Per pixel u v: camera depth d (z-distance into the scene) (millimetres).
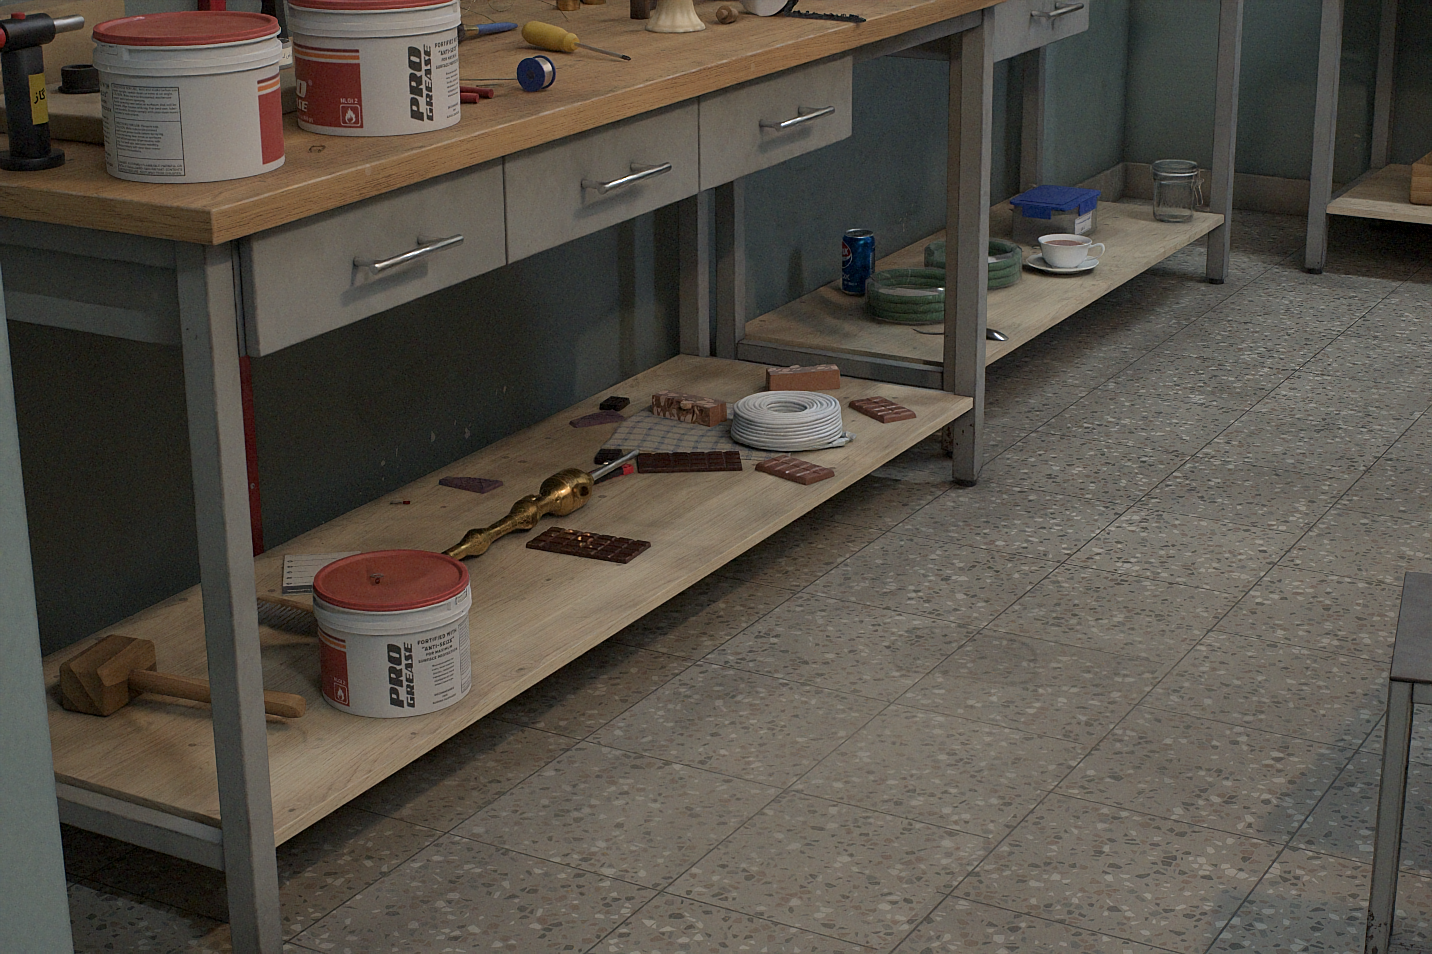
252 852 2552
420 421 3746
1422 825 2927
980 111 3908
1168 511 3997
